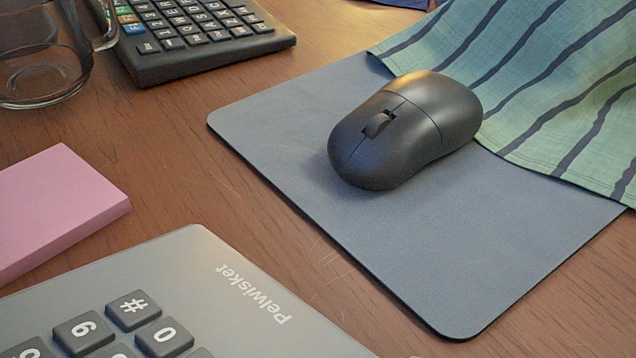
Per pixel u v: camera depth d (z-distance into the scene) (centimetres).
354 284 26.2
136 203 30.8
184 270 23.5
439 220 28.9
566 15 34.9
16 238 27.5
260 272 24.3
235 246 28.2
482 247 27.4
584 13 34.3
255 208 30.4
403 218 29.1
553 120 34.8
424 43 41.5
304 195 30.5
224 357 19.7
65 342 18.6
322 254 27.7
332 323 22.4
